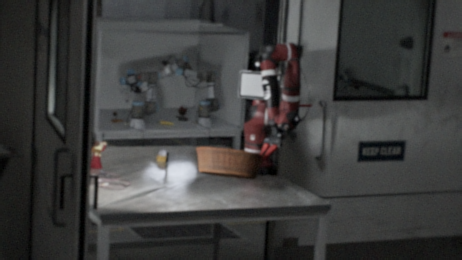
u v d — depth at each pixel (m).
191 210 5.985
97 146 6.790
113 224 5.847
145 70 9.659
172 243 7.672
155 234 8.594
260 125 6.842
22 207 6.727
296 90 6.726
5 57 6.517
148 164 7.005
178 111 9.485
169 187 6.452
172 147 7.554
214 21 13.523
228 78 9.293
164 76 9.173
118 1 14.754
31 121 6.649
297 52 6.657
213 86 9.025
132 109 8.727
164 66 9.721
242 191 6.462
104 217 5.811
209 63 9.640
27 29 6.536
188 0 13.856
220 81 9.440
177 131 8.809
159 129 8.809
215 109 9.046
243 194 6.393
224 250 8.282
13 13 6.487
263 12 12.296
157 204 6.062
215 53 9.521
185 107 9.872
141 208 5.961
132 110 8.728
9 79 6.550
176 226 8.851
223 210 6.054
